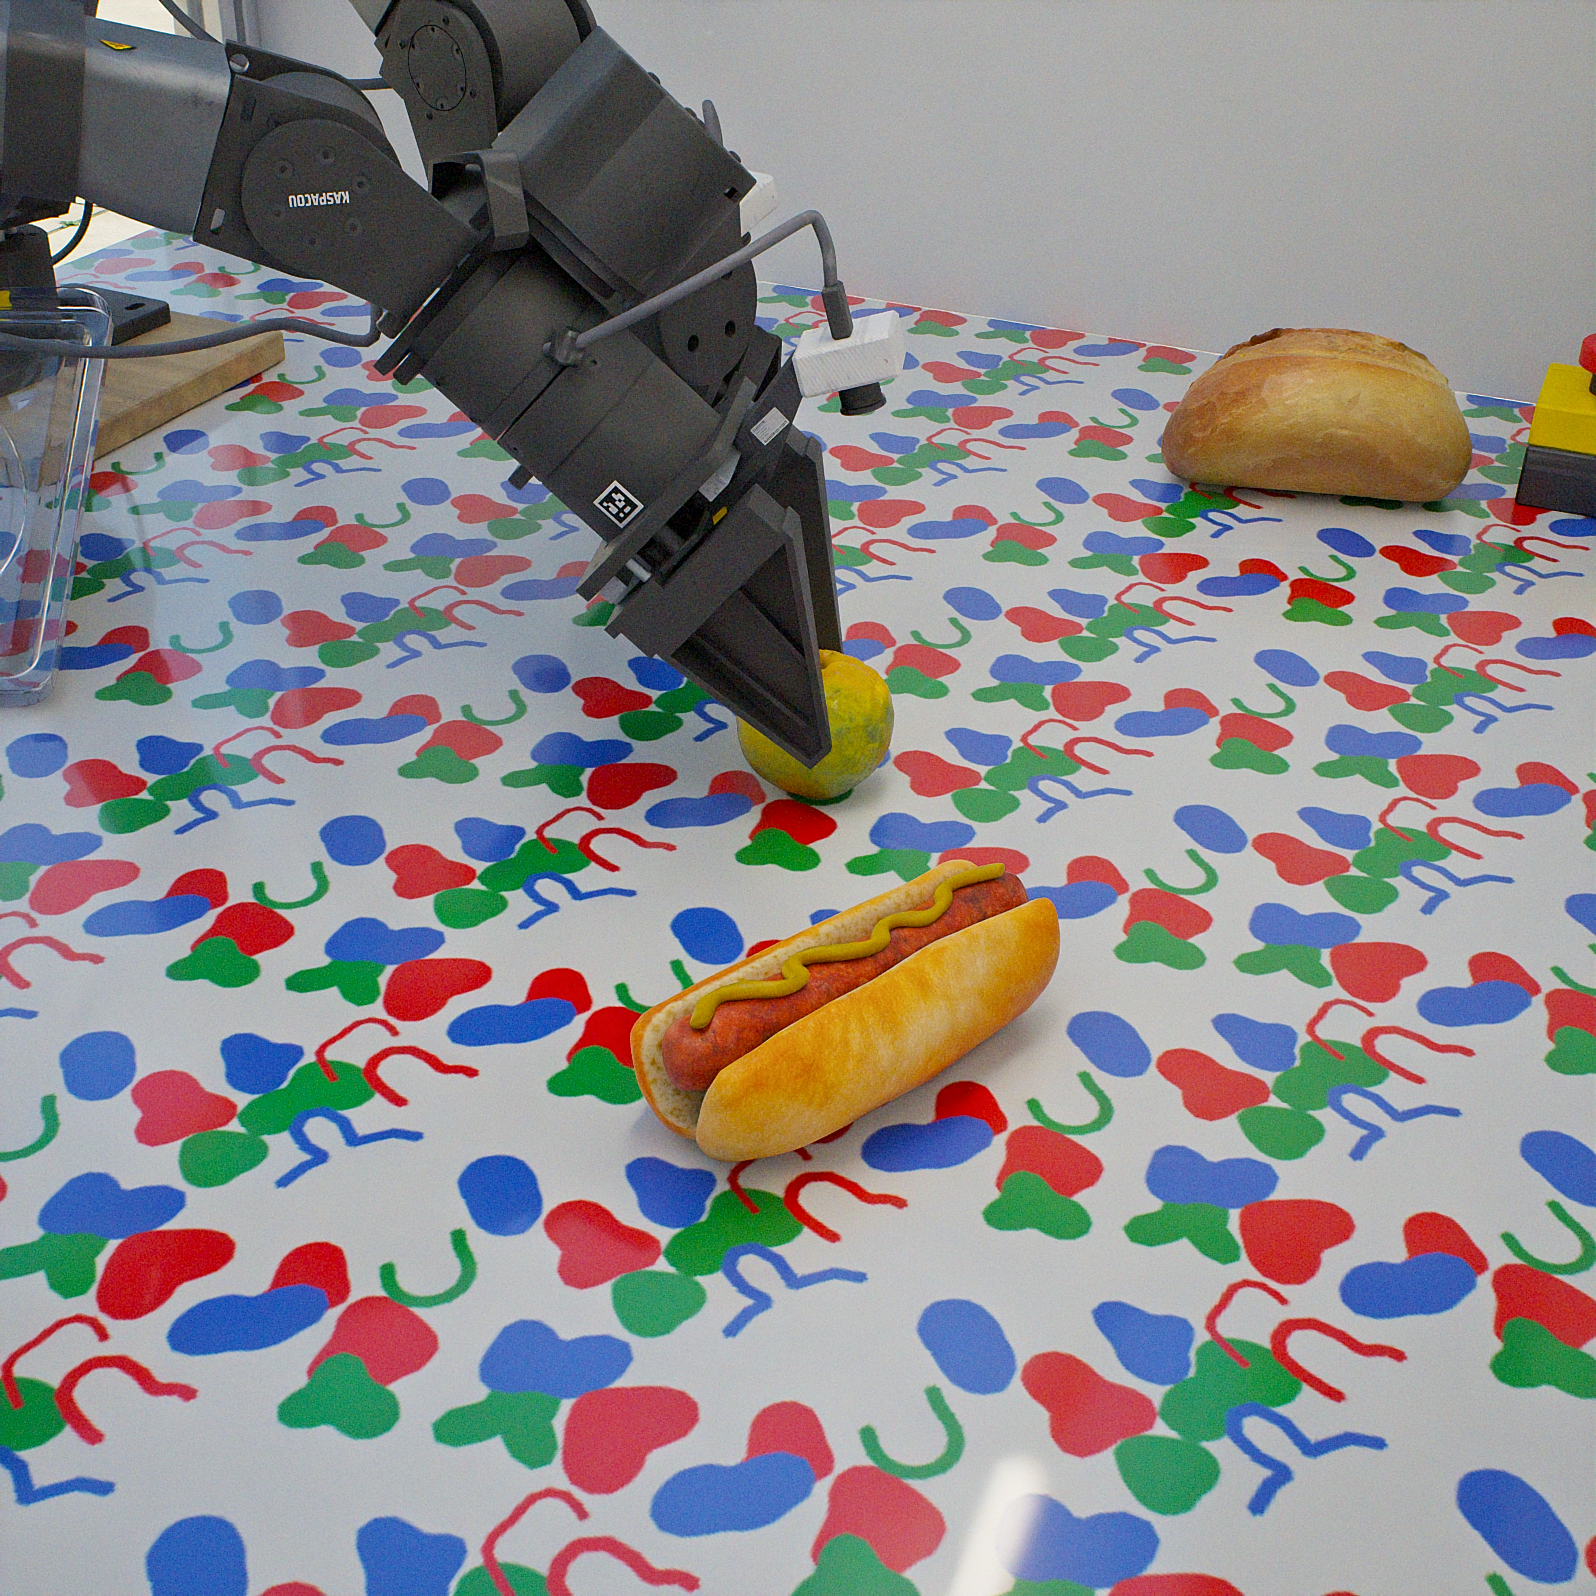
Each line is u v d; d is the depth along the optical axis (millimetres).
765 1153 607
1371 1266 595
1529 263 1155
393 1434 534
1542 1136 646
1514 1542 515
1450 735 859
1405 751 847
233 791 796
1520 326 1172
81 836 766
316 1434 533
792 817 791
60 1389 544
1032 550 1003
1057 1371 558
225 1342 559
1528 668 912
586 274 725
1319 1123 648
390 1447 530
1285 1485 528
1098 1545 511
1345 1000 702
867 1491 523
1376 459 1020
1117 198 1226
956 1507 519
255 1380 548
